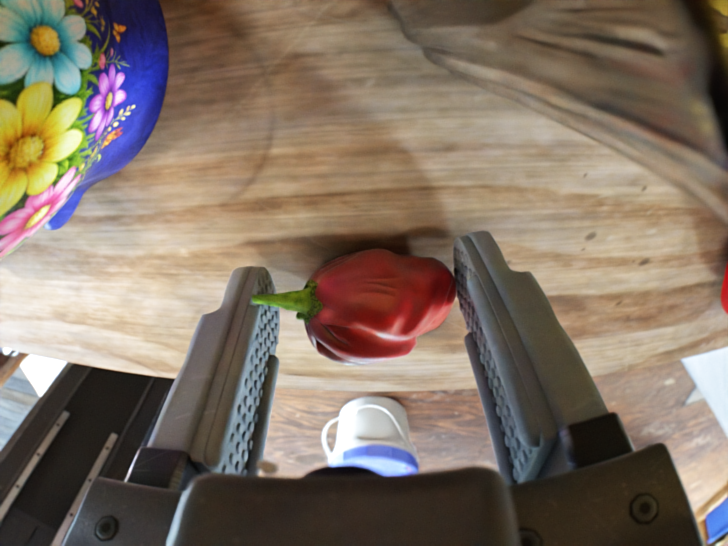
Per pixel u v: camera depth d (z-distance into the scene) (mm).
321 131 114
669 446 1201
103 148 101
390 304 101
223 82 113
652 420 1133
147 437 548
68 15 60
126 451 514
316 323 110
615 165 97
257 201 128
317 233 130
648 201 98
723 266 98
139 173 132
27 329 193
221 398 80
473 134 105
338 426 1402
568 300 122
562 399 53
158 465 65
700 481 1348
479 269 92
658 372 1016
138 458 67
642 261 108
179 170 129
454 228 119
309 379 163
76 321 178
